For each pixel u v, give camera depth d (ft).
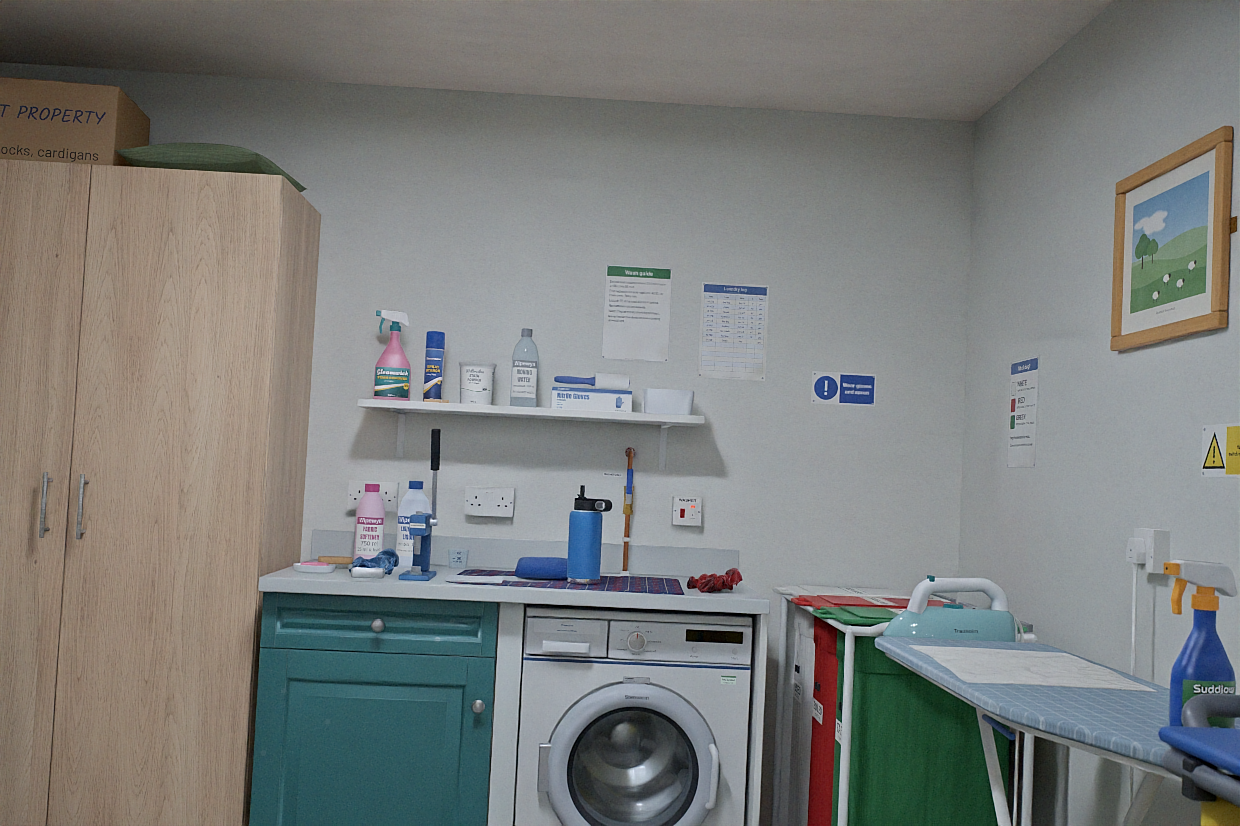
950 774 9.410
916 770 9.400
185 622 10.481
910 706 9.420
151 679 10.451
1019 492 10.835
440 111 12.397
